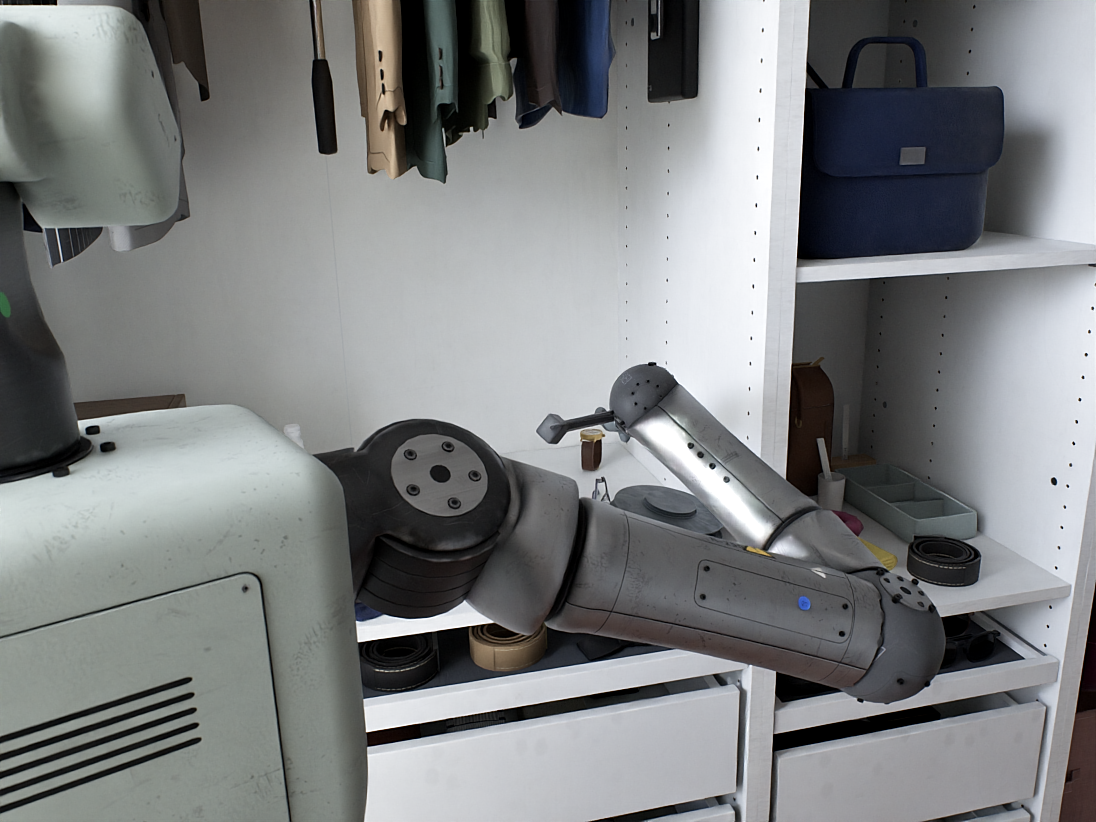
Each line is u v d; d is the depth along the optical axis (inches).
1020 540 55.48
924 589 51.66
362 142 57.20
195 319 57.56
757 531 29.76
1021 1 51.57
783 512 29.48
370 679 45.28
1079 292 49.44
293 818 18.38
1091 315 48.80
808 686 51.05
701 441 32.51
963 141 44.54
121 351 57.00
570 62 41.55
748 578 24.35
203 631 16.43
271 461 17.64
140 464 17.65
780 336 42.99
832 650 24.78
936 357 61.66
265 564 16.87
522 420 64.66
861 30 63.15
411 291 60.38
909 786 52.83
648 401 34.83
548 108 52.71
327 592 17.72
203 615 16.36
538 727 45.63
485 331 62.31
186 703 16.54
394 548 21.25
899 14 62.20
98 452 18.42
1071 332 50.22
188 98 54.20
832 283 67.74
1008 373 55.20
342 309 59.60
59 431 17.68
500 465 23.39
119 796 16.23
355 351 60.52
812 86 63.35
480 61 39.98
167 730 16.45
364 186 57.92
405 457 22.27
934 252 46.52
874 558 27.75
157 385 58.05
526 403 64.40
